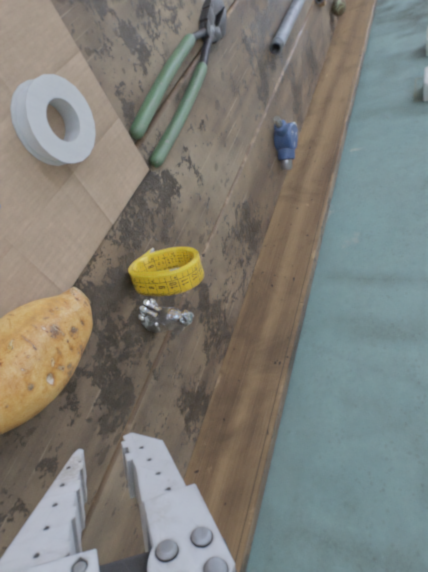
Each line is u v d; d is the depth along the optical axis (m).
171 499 0.115
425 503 0.355
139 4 0.329
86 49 0.280
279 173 0.665
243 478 0.401
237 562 0.358
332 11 0.951
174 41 0.376
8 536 0.242
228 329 0.511
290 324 0.495
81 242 0.278
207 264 0.453
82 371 0.290
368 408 0.425
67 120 0.258
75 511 0.125
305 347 0.500
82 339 0.228
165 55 0.364
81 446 0.292
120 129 0.309
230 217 0.502
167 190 0.376
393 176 0.630
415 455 0.381
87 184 0.281
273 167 0.637
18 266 0.236
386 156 0.666
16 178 0.232
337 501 0.382
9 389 0.185
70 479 0.141
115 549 0.332
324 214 0.596
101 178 0.293
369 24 0.940
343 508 0.377
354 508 0.373
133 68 0.326
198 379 0.446
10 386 0.185
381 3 1.055
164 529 0.105
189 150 0.408
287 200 0.649
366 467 0.391
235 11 0.490
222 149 0.474
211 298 0.466
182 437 0.421
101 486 0.316
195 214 0.425
